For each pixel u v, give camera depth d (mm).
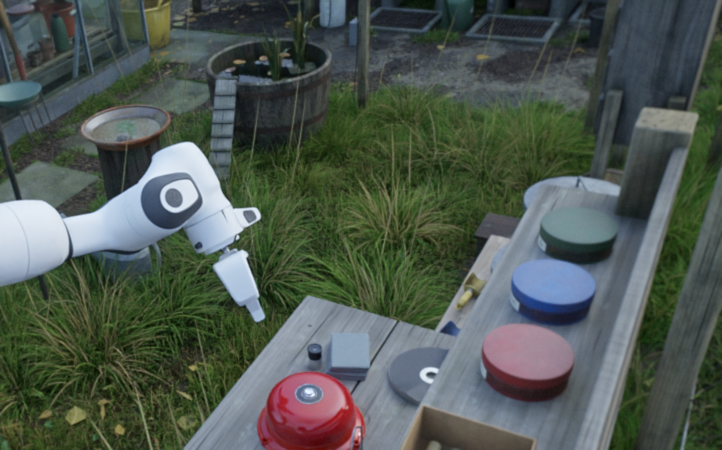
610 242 1019
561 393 846
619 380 805
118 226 1233
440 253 3104
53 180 3967
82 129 3095
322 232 3302
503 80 4429
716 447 2205
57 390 2646
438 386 874
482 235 2864
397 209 3299
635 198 1094
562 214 1072
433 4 5602
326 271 3062
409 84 4523
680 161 996
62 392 2618
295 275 3031
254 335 2703
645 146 1051
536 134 3519
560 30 4969
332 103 4210
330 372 1408
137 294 2951
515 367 838
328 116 4096
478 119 3962
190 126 4158
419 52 4921
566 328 933
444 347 1453
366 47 4003
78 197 3794
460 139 3663
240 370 2612
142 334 2691
